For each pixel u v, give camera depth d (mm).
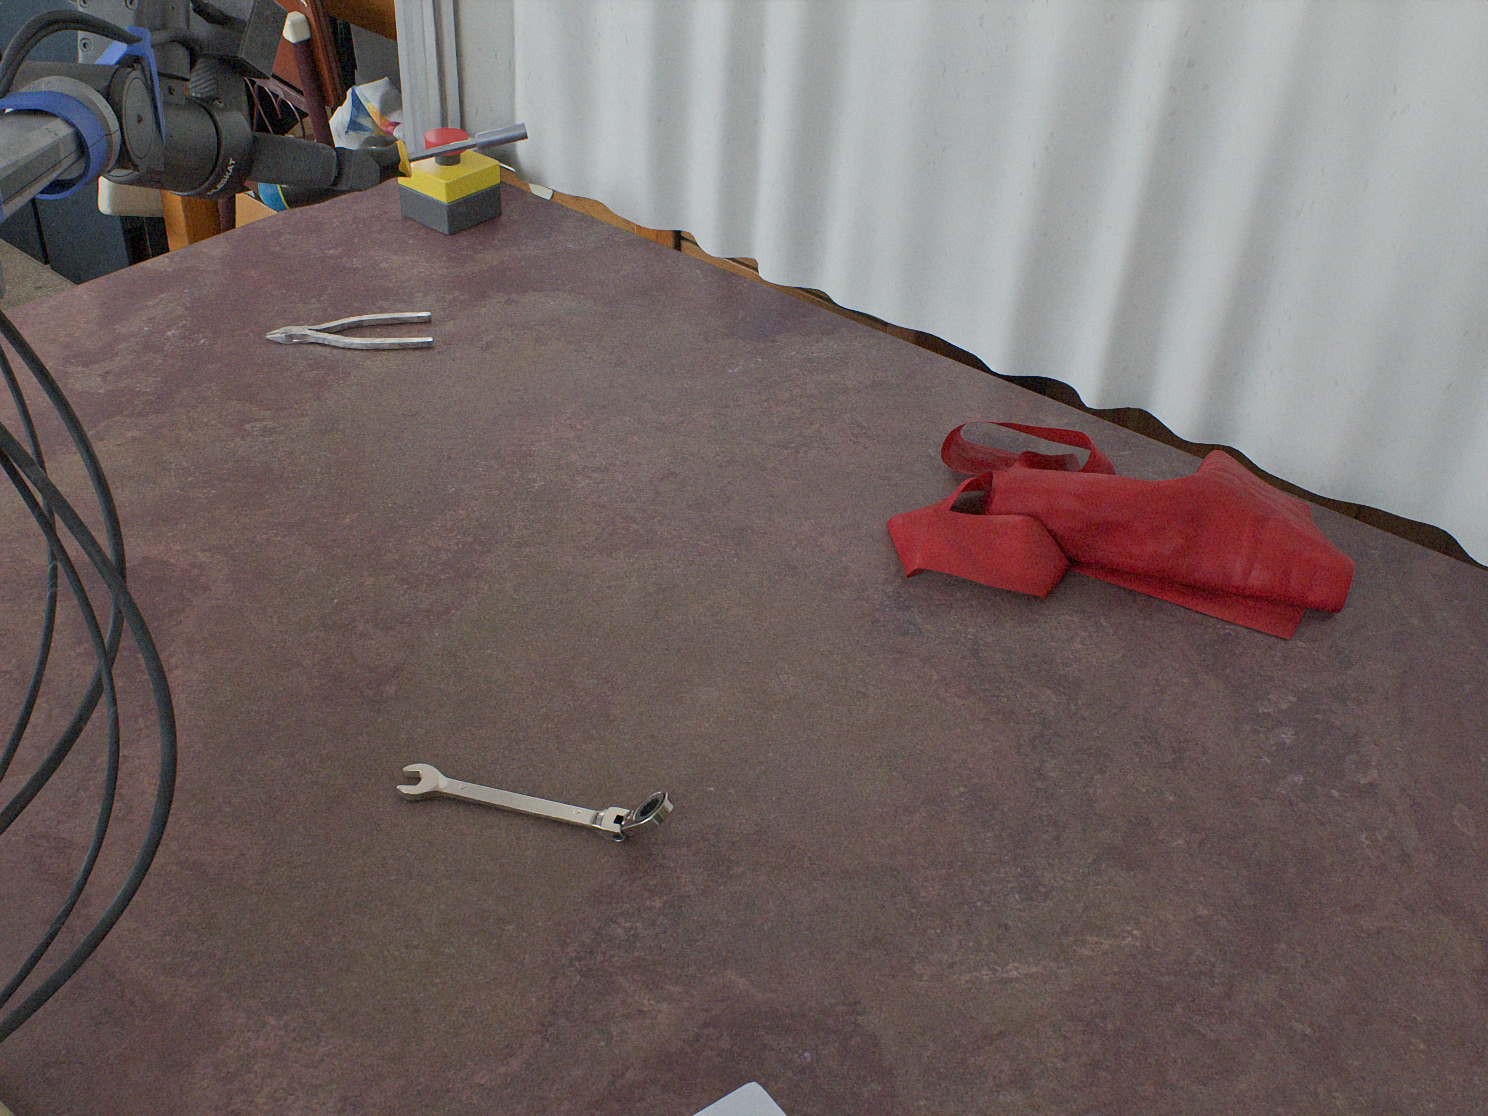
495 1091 784
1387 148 1110
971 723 1013
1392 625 1112
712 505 1197
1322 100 1120
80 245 2890
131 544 1130
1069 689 1043
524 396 1312
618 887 893
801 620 1090
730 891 893
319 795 941
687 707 1015
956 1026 826
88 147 842
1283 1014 840
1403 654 1086
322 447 1240
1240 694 1046
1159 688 1048
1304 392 1218
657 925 872
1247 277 1208
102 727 980
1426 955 876
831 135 1403
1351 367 1183
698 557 1144
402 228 1556
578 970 845
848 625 1088
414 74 1618
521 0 1547
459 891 886
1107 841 935
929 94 1307
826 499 1209
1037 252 1306
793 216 1449
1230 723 1023
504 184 1649
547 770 965
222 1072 787
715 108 1454
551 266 1503
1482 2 1029
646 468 1234
